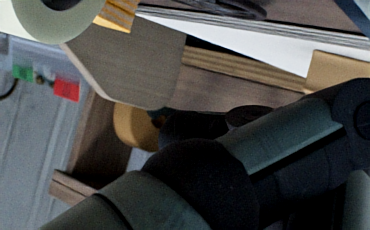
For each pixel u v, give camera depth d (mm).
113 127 1478
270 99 1120
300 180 131
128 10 519
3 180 3974
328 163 135
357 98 139
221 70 1194
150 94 847
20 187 4053
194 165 124
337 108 137
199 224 119
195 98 1228
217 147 129
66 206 4286
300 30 430
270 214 131
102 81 799
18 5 214
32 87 3973
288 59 572
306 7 367
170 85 864
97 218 116
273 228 183
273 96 1117
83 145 1439
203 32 560
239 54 1222
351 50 411
